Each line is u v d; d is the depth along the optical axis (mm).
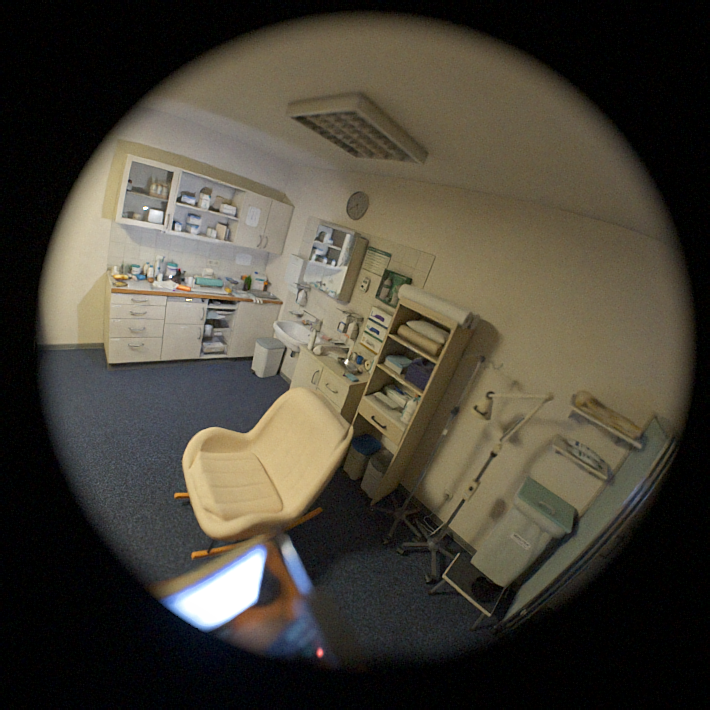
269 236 3451
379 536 2059
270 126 2129
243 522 1332
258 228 3308
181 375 3014
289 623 812
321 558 1760
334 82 1175
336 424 1763
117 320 2449
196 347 3155
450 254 2224
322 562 1736
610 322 1566
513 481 1945
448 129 1286
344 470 2520
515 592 1869
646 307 1435
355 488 2432
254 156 3164
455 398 2227
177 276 2889
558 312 1756
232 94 1609
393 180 2547
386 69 959
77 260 2380
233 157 3013
